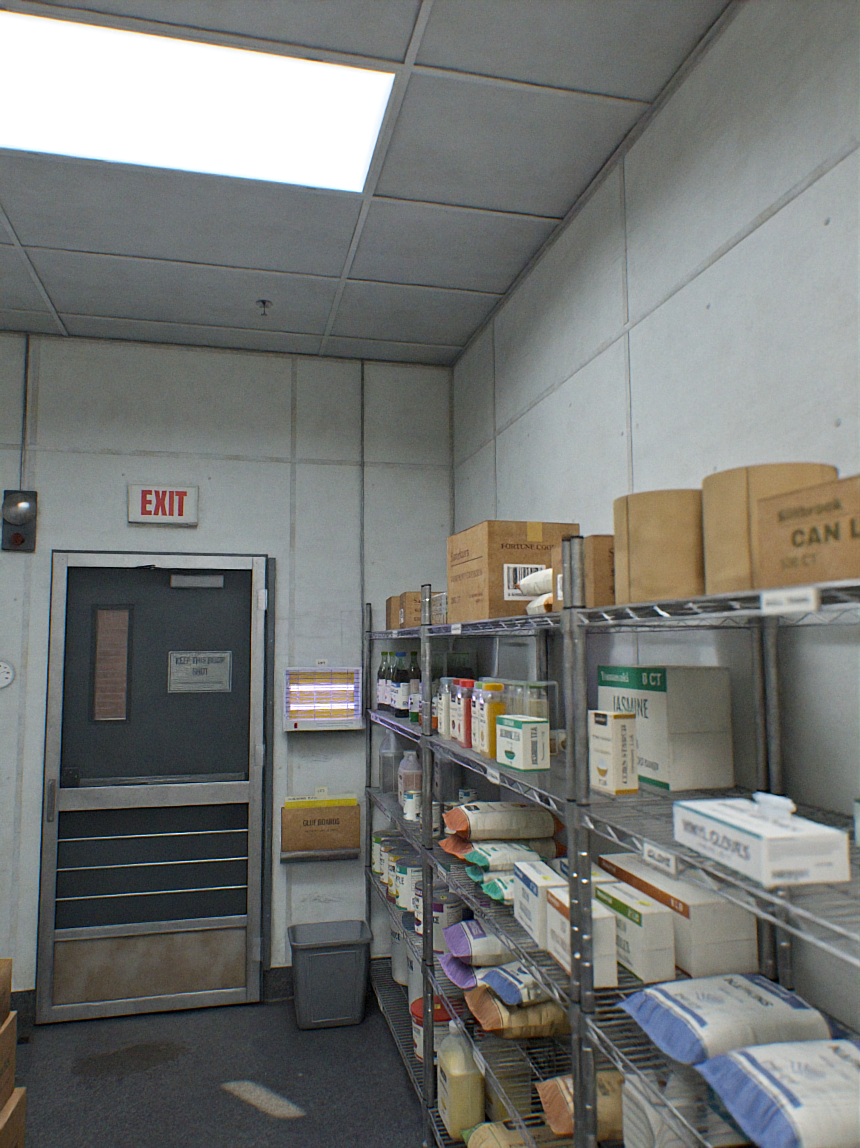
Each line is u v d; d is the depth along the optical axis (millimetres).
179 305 3479
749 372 1787
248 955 3718
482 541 2364
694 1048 1272
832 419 1536
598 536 1648
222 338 3853
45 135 2312
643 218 2267
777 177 1705
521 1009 2172
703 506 1295
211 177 2520
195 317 3606
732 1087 1158
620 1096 1763
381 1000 3421
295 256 3047
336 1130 2742
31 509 3655
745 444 1797
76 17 1878
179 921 3664
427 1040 2633
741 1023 1311
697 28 1929
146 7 1859
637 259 2298
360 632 4009
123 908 3723
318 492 4025
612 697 1929
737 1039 1293
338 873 3879
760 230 1758
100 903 3608
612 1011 2229
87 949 3578
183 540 3854
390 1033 3428
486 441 3641
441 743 2543
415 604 3328
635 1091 1443
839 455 1517
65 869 3579
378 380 4149
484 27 1923
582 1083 1484
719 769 1722
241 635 3854
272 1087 3011
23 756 3611
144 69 2050
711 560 1256
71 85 2107
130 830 3663
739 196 1834
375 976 3663
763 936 1644
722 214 1897
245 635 3858
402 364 4185
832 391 1537
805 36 1628
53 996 3530
